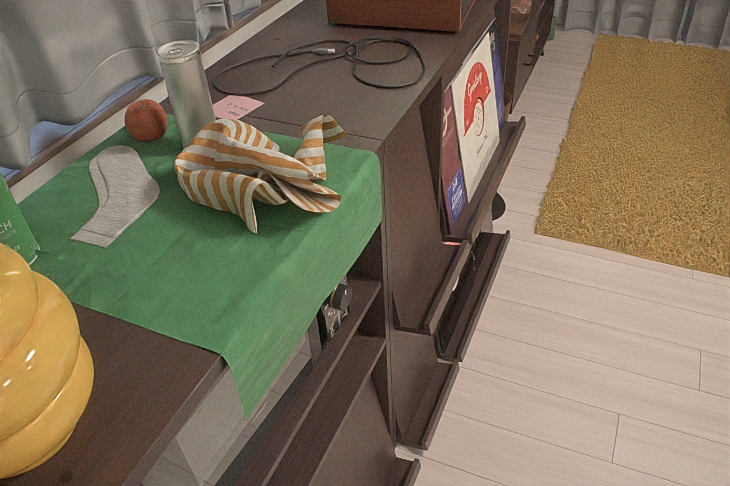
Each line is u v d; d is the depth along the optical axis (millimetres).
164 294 671
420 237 1242
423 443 1438
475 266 1887
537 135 2564
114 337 627
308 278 740
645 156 2363
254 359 656
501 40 1630
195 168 791
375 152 875
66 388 488
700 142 2454
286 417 865
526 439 1482
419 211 1224
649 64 2999
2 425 429
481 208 1420
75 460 518
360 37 1206
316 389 900
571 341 1709
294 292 713
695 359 1633
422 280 1275
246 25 1318
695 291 1827
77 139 948
